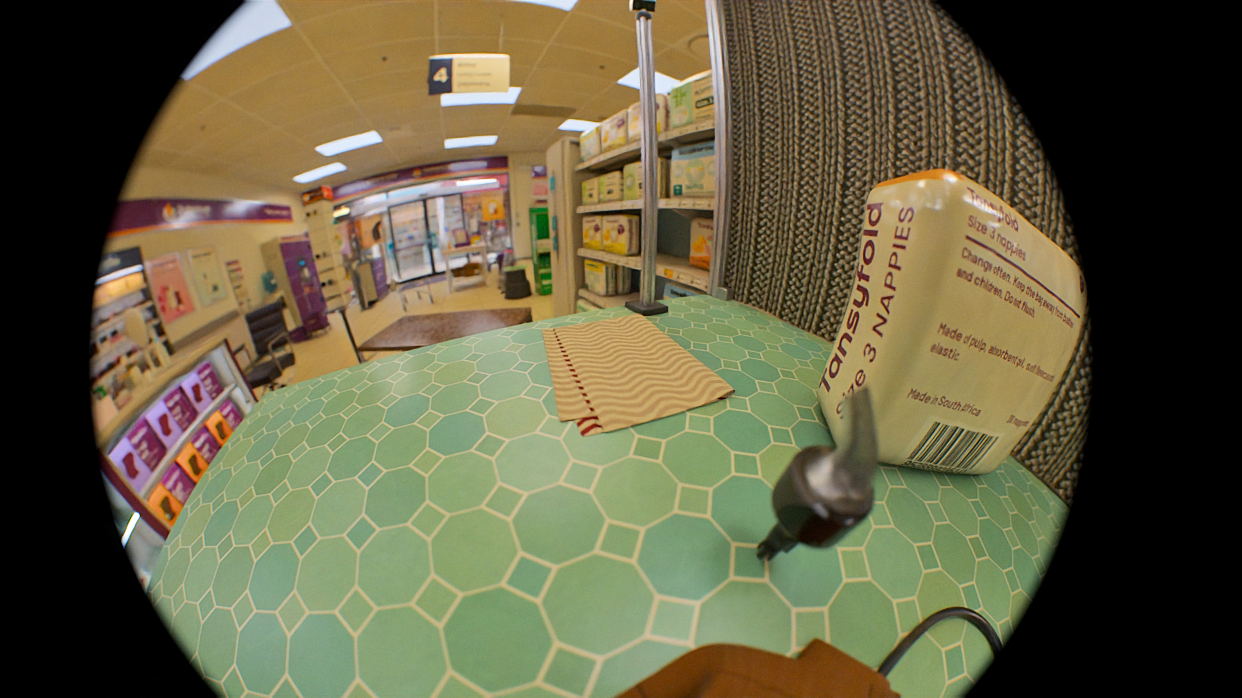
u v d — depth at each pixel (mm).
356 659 52
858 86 146
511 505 161
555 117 3751
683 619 92
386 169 4470
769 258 459
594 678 69
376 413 238
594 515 155
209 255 1183
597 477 183
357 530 122
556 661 76
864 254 140
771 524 132
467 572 115
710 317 463
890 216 99
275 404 233
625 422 229
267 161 1568
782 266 436
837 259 323
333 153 2554
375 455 186
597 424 229
